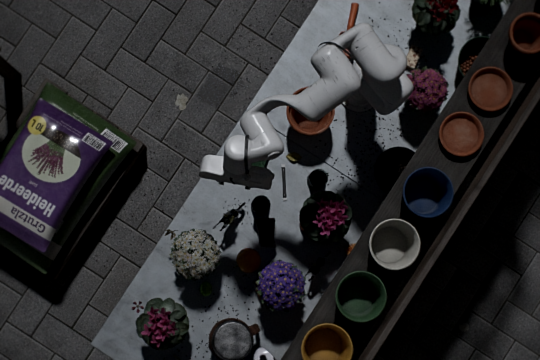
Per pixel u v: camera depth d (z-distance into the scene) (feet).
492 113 10.456
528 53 10.198
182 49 14.369
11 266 14.123
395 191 10.379
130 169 14.151
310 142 11.504
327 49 9.434
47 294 14.116
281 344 11.364
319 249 11.438
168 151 14.278
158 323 10.570
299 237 11.439
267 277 10.747
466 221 14.354
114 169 13.621
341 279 10.311
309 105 9.508
